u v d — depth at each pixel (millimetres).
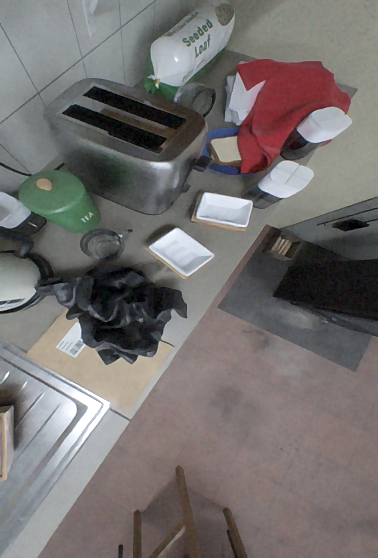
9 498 299
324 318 1041
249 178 446
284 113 439
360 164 713
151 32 447
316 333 1183
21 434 321
